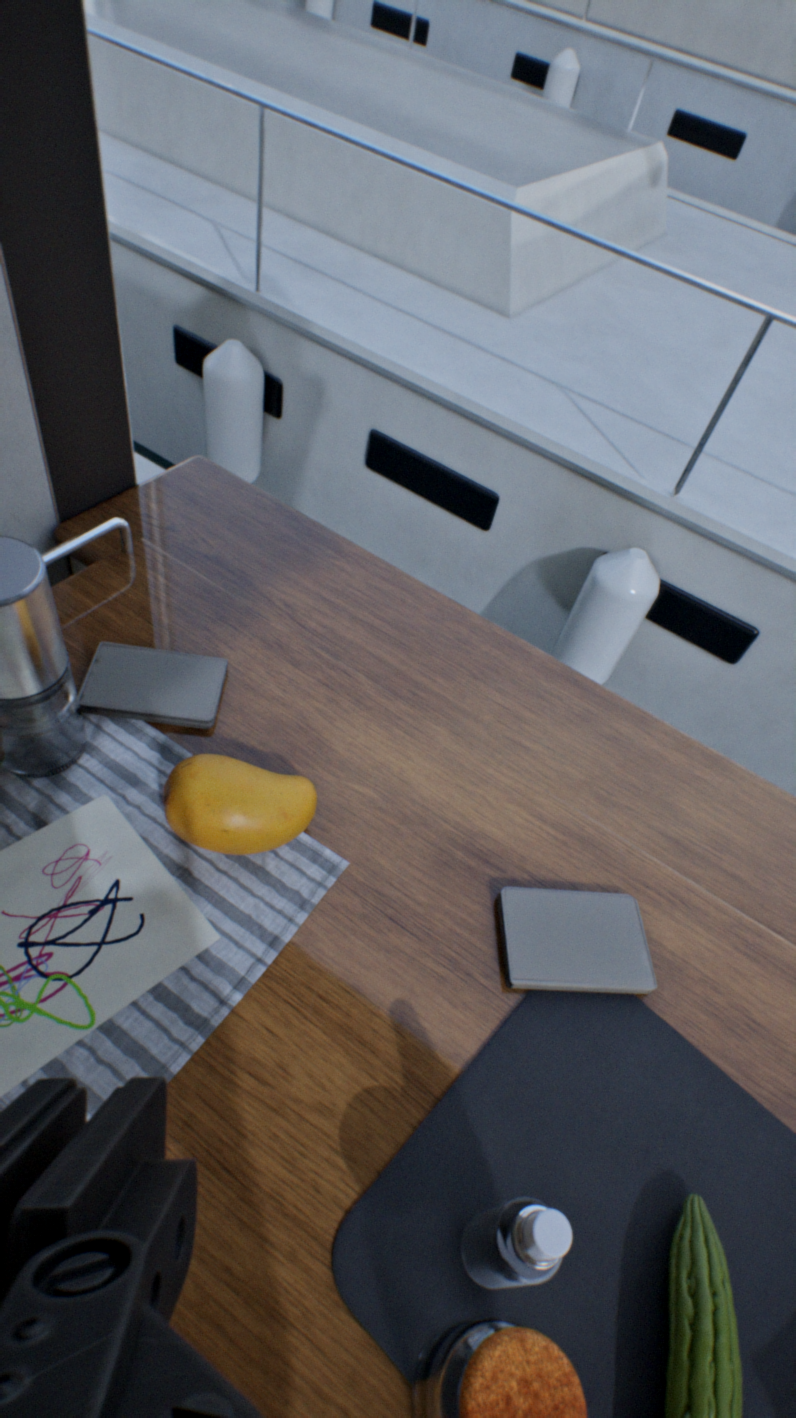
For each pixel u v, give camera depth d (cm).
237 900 53.2
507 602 308.9
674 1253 42.8
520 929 54.6
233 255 306.1
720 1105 50.1
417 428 277.5
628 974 53.9
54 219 65.6
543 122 380.2
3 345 68.0
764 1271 44.4
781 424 297.5
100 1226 9.2
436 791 62.5
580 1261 43.0
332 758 62.7
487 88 408.4
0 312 66.1
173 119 350.2
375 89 360.5
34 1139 10.1
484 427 261.8
